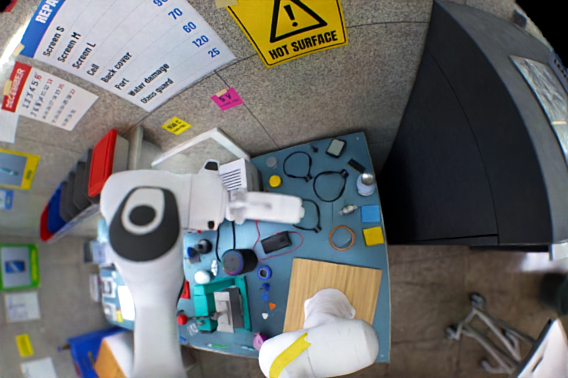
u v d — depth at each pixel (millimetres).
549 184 86
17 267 1241
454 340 949
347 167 677
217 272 893
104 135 503
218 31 268
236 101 497
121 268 199
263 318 801
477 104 183
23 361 1043
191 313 958
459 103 233
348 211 654
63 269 1793
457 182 331
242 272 724
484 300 869
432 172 448
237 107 525
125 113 442
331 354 317
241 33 280
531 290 714
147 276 209
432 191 474
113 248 181
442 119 316
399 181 777
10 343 965
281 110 558
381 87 434
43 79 202
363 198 656
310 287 715
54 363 1401
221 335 884
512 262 830
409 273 1194
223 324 761
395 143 706
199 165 877
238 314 828
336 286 678
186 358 1876
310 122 630
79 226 1544
